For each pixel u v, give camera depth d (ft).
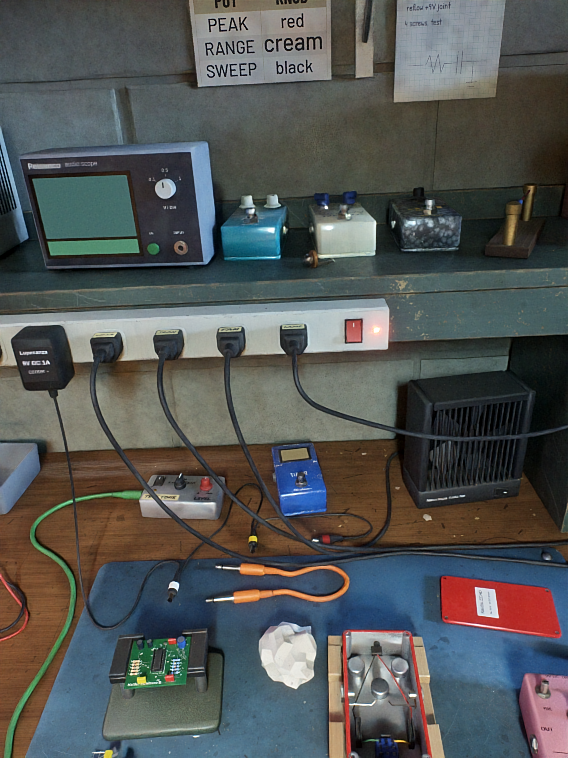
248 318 1.841
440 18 2.258
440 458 2.484
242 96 2.398
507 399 2.385
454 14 2.252
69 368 1.870
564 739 1.539
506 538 2.407
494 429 2.454
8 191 2.363
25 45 2.313
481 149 2.493
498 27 2.272
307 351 1.894
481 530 2.457
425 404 2.348
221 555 2.397
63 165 1.888
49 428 3.153
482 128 2.455
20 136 2.471
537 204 2.518
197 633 1.827
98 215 1.954
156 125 2.449
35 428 3.153
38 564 2.401
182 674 1.713
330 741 1.566
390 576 2.242
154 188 1.901
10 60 2.338
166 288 1.885
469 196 2.503
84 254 2.022
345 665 1.683
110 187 1.907
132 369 3.002
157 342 1.785
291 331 1.797
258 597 2.147
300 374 2.996
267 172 2.536
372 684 1.709
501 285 1.879
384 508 2.614
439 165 2.524
